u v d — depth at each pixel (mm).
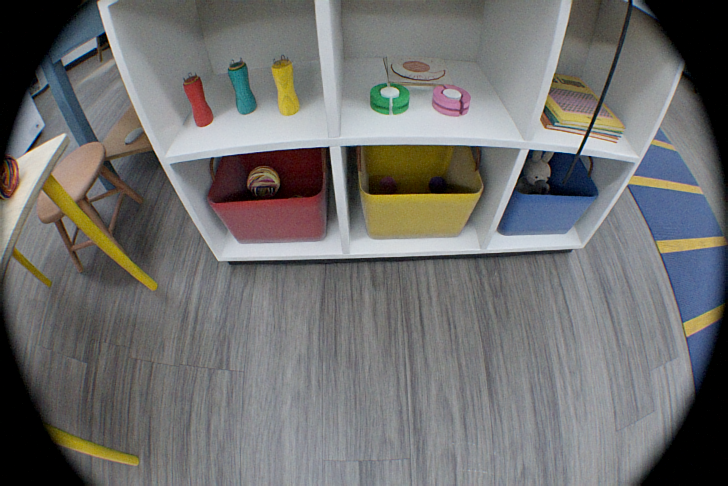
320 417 636
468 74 642
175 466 541
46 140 1460
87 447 379
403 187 889
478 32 614
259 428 617
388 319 762
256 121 550
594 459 510
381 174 917
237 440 597
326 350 723
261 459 576
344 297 796
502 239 796
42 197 641
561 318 736
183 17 484
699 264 778
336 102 459
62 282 812
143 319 755
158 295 798
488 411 626
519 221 740
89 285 810
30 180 335
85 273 835
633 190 990
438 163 894
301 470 566
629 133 525
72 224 965
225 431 607
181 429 598
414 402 650
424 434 608
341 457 585
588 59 610
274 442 600
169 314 767
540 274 812
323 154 677
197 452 570
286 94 520
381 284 813
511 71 509
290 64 482
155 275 834
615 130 514
